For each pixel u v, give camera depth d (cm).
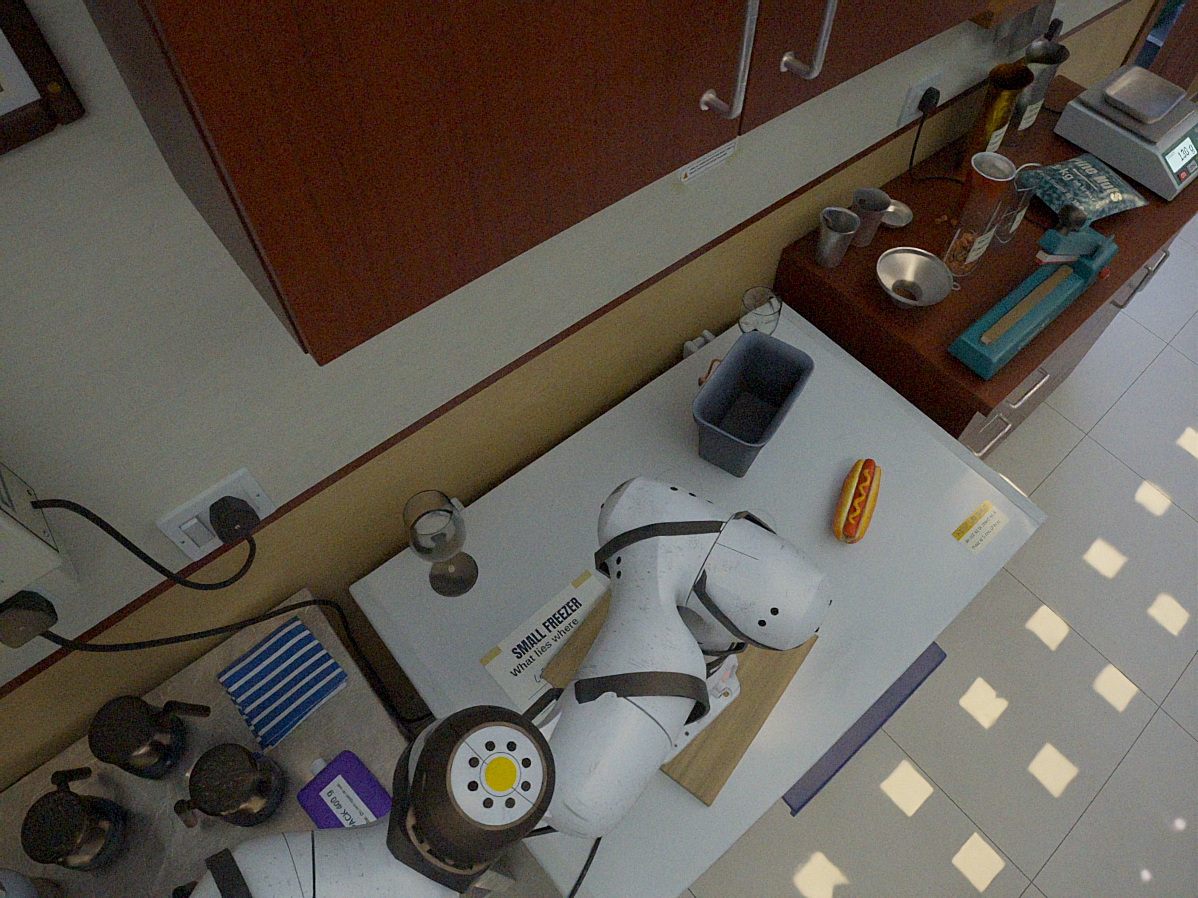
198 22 31.3
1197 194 159.7
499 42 42.4
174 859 92.8
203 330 73.9
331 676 105.7
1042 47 155.1
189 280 69.1
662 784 99.8
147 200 61.4
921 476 125.9
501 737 54.6
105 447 74.8
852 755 105.2
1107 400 238.9
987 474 126.0
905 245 148.0
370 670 139.1
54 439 70.1
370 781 95.8
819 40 57.0
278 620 110.9
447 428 113.6
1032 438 230.6
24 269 58.0
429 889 53.6
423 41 39.2
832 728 103.7
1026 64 150.9
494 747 53.8
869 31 66.3
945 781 176.4
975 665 191.9
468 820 51.7
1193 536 211.8
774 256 147.6
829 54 64.7
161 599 95.8
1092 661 191.9
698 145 61.4
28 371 63.9
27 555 63.3
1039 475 223.2
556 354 119.8
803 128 122.9
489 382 112.9
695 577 74.9
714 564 74.4
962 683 189.3
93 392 69.8
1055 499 218.7
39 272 59.0
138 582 90.9
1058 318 137.9
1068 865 165.3
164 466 81.9
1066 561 207.8
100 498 78.6
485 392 113.9
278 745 101.1
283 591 113.2
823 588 74.0
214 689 105.1
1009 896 162.2
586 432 130.5
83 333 65.2
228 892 48.1
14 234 55.7
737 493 124.1
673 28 50.5
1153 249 149.1
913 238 149.2
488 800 52.0
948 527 120.7
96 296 63.8
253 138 36.6
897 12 67.1
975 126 152.2
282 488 97.7
